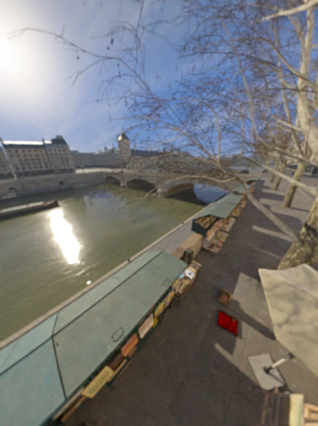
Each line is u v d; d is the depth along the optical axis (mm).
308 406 1058
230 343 2488
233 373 2067
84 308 1596
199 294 3542
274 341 2450
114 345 1200
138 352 2395
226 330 2711
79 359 1092
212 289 3675
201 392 1878
